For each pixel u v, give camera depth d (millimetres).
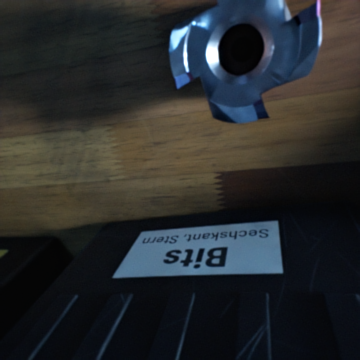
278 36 126
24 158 243
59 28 195
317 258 144
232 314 126
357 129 174
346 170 184
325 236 158
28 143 237
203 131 197
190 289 146
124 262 181
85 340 132
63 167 237
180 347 117
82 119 216
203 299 138
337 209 178
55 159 236
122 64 194
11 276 224
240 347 110
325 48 163
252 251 160
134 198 232
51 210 258
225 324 122
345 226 162
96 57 196
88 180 236
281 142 187
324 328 111
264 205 206
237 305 130
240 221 191
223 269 152
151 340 124
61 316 151
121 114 207
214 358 110
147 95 197
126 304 146
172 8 174
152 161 215
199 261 163
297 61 127
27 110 225
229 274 148
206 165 206
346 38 160
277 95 178
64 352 131
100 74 200
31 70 212
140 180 224
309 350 105
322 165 187
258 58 146
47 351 134
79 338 136
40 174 246
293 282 134
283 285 134
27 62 210
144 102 200
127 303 147
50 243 260
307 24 121
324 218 173
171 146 207
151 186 224
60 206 254
